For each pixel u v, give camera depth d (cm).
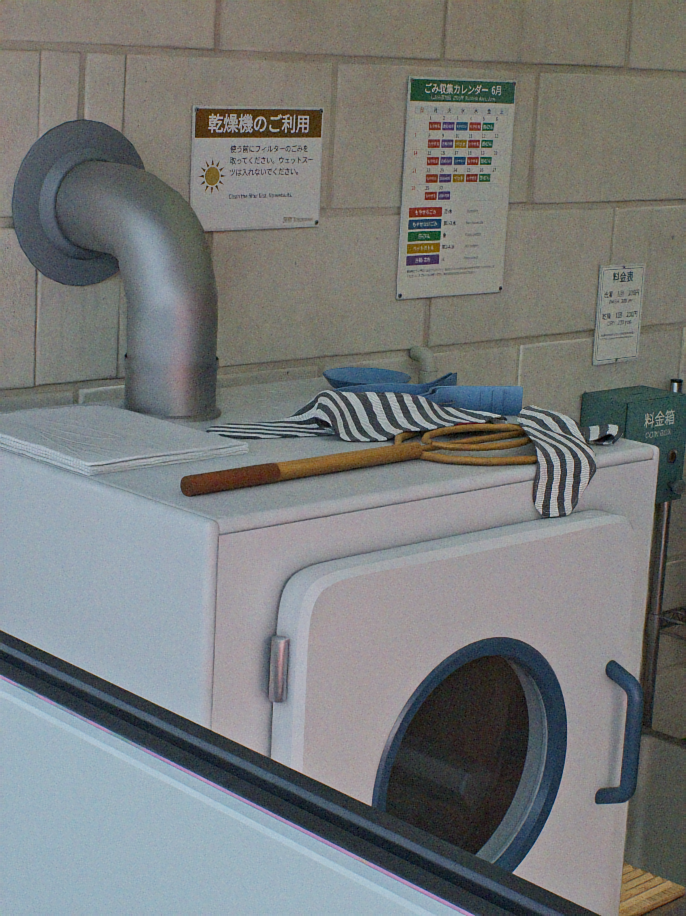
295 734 174.7
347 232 254.2
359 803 38.1
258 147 240.2
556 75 276.8
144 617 176.0
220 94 235.0
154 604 174.6
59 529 184.7
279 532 173.5
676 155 299.7
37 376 224.2
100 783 40.8
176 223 209.3
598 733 206.1
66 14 217.5
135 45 225.0
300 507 175.2
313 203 248.4
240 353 245.3
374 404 210.0
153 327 208.9
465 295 272.4
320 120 246.5
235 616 171.7
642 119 292.3
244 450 196.5
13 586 191.8
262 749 177.2
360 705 179.1
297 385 236.9
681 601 323.9
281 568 174.5
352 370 238.0
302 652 173.0
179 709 173.6
